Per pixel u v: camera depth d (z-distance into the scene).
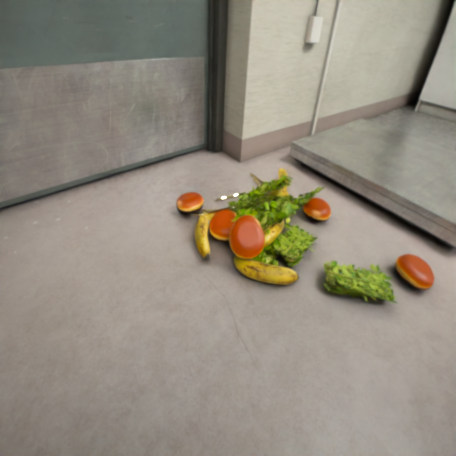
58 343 0.492
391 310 0.591
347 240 0.774
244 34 0.904
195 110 1.089
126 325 0.529
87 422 0.401
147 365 0.472
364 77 1.530
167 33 0.883
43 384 0.437
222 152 1.208
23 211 0.796
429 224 0.768
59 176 0.853
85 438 0.386
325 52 1.190
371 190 0.887
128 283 0.610
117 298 0.577
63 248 0.685
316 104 1.312
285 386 0.458
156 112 0.981
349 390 0.457
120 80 0.850
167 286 0.610
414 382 0.473
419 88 2.266
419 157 1.074
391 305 0.602
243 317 0.559
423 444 0.401
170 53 0.920
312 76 1.204
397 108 2.112
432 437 0.408
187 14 0.899
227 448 0.387
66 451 0.373
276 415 0.423
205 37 0.979
